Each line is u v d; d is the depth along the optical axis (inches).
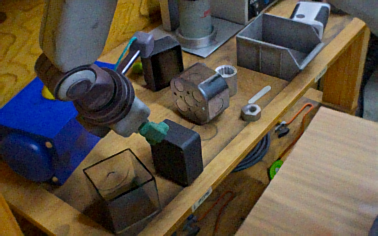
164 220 28.27
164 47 36.16
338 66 51.37
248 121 34.34
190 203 29.09
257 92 36.81
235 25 44.25
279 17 39.48
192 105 33.72
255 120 34.23
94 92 20.50
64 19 16.30
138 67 39.20
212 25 43.23
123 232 27.84
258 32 40.79
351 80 51.38
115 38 43.10
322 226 26.61
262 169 48.02
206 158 31.87
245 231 26.75
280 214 27.44
